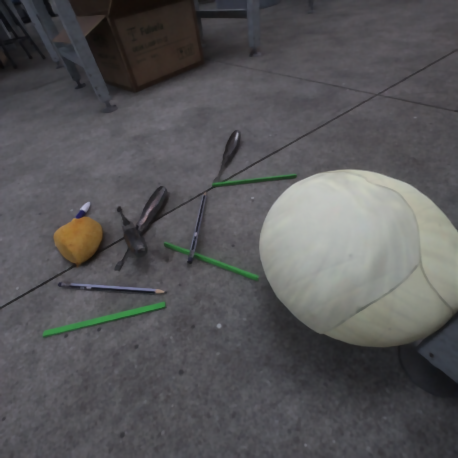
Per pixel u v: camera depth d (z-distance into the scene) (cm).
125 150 70.9
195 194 52.4
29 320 37.4
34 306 39.0
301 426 24.7
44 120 99.0
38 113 106.4
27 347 34.6
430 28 109.0
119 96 106.2
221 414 26.3
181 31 108.0
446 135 53.9
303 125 65.9
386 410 24.6
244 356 29.8
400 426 23.7
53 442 26.8
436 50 89.6
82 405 28.7
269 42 133.1
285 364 28.6
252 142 63.7
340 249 19.2
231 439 24.8
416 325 18.9
